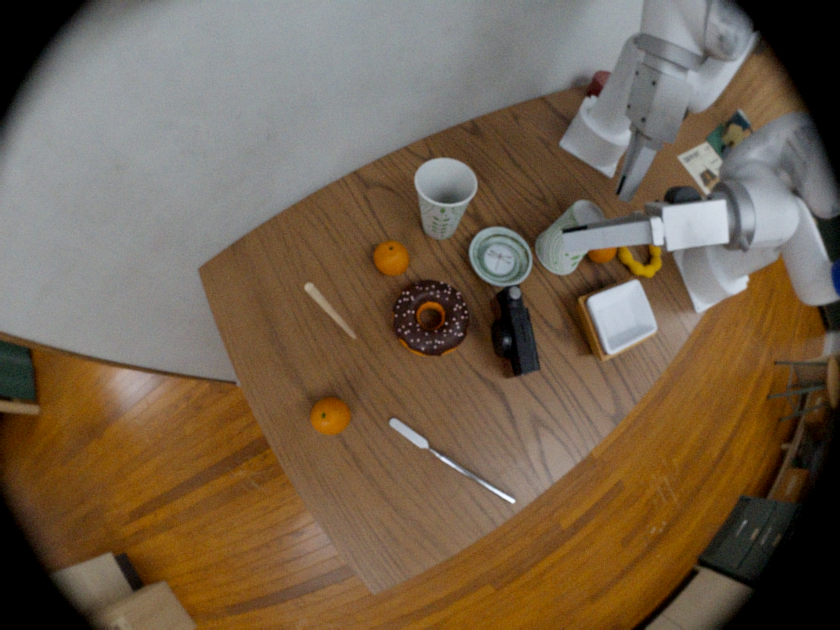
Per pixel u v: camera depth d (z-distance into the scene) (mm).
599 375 400
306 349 418
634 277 443
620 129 422
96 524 882
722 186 197
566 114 555
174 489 998
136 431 1065
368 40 304
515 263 440
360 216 475
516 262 440
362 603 880
